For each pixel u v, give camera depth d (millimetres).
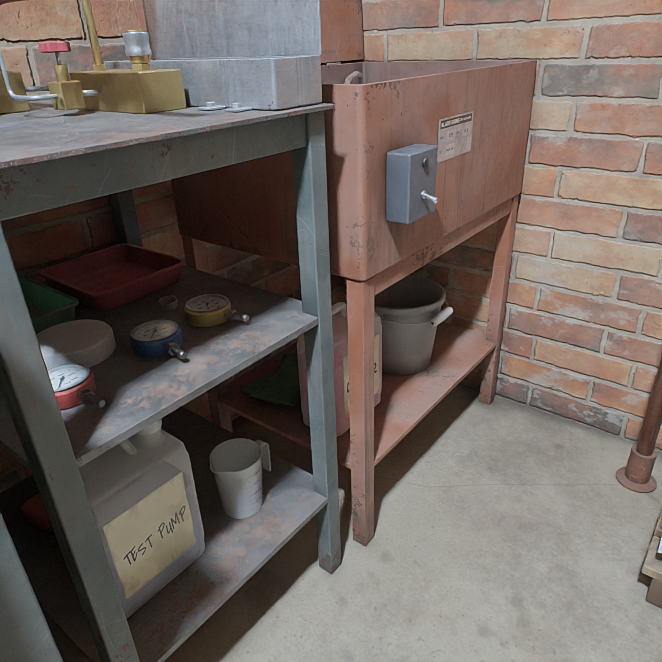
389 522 1269
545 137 1324
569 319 1461
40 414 547
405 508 1305
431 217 1043
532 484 1358
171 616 846
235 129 653
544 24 1235
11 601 451
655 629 1020
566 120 1282
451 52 1383
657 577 1034
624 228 1295
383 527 1257
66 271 1031
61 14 985
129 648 732
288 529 988
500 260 1452
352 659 992
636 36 1141
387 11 1443
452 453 1470
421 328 1351
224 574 909
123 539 787
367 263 909
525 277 1492
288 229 974
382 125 841
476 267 1570
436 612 1067
